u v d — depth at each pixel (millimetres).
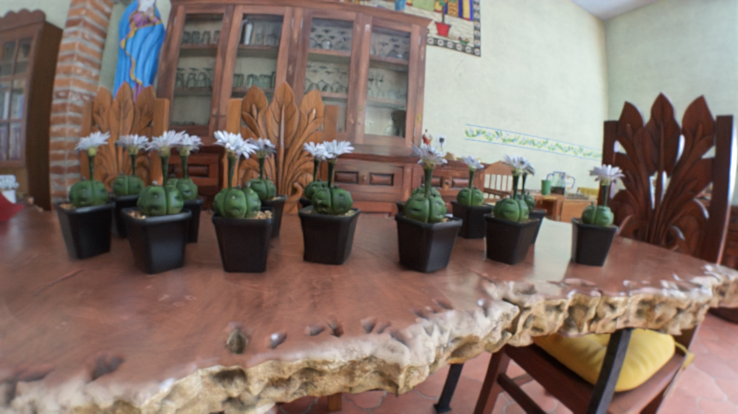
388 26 1770
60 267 236
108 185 963
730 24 1178
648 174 679
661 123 623
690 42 1612
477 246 540
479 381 1066
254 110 1086
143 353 157
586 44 2544
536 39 2363
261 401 199
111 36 1395
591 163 2712
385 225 685
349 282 347
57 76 1055
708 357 845
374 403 941
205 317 226
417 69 1859
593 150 2701
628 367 429
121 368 135
